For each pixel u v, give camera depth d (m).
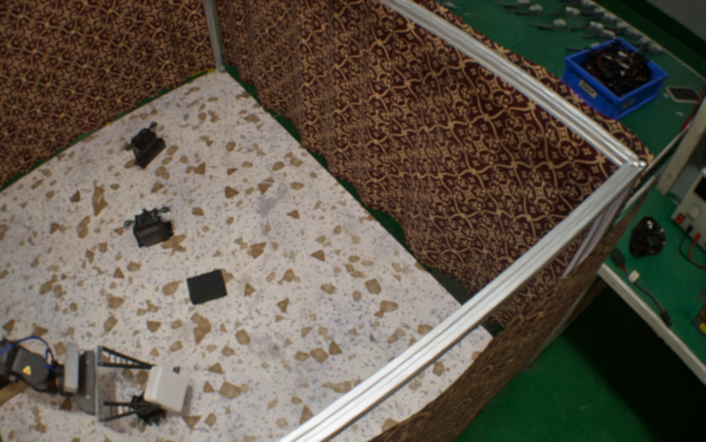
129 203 1.302
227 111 1.516
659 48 1.661
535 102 0.626
